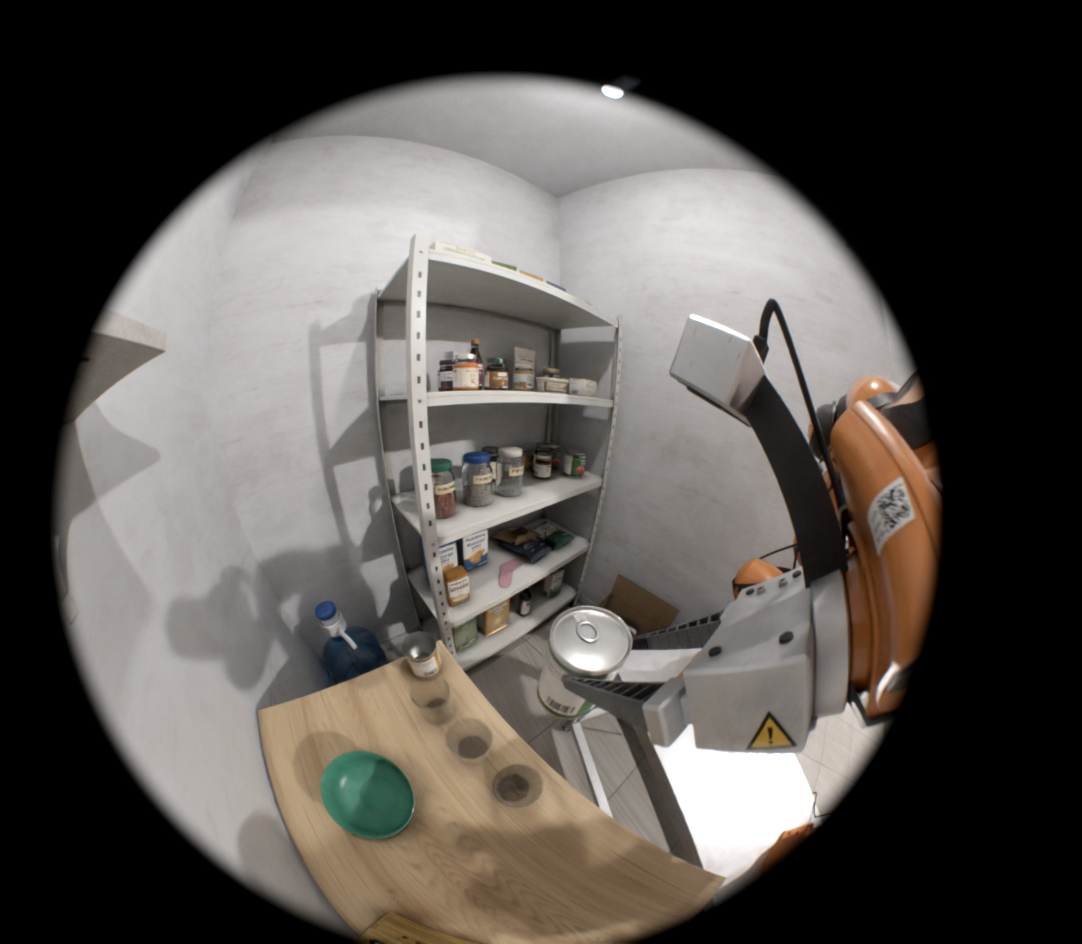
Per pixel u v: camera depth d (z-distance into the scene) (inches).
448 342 32.38
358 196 11.36
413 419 20.11
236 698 9.28
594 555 55.02
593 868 3.72
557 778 10.26
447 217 20.33
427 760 11.31
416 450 21.47
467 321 32.32
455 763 11.33
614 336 35.15
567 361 45.06
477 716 14.64
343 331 23.04
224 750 4.52
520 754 12.04
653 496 40.09
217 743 4.37
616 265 27.40
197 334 8.52
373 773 9.48
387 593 43.62
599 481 43.99
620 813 17.86
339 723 12.40
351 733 11.96
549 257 33.24
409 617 49.20
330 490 30.97
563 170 14.81
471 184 17.20
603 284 31.41
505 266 26.15
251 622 18.12
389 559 41.38
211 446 16.13
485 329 34.66
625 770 24.96
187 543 10.17
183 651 5.97
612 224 22.28
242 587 18.91
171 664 4.31
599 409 43.59
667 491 37.60
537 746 31.57
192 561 10.44
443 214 19.68
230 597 15.46
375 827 5.85
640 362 33.64
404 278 17.91
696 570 35.79
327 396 25.78
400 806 7.80
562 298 23.25
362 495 34.39
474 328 33.55
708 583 34.06
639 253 22.96
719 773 8.28
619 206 18.49
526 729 34.63
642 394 35.73
